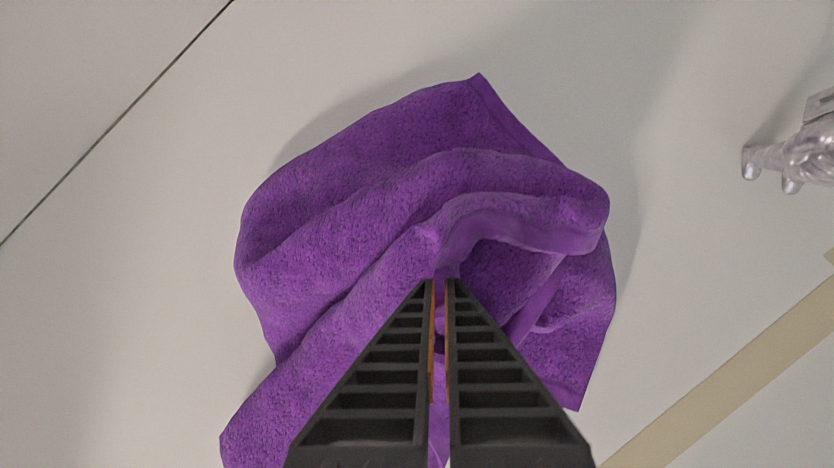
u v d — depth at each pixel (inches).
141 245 11.64
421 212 8.38
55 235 11.99
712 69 9.80
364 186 9.43
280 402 9.78
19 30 8.49
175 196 11.53
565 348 9.79
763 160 8.85
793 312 9.48
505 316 8.24
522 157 8.60
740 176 9.68
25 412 12.02
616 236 10.01
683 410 9.74
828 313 9.38
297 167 10.08
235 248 10.25
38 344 12.00
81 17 9.11
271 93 11.22
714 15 9.82
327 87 11.02
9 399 12.09
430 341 5.92
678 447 9.74
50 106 10.14
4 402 12.11
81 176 11.92
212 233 11.37
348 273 9.09
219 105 11.41
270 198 10.21
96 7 9.17
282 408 9.78
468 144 10.09
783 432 9.47
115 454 11.62
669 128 9.90
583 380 9.67
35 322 12.03
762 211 9.61
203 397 11.31
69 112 10.60
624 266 9.98
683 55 9.89
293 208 10.02
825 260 9.42
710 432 9.67
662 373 9.82
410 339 6.15
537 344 9.96
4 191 11.02
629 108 10.03
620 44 10.08
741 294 9.63
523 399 5.04
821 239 9.44
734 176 9.70
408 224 8.45
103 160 11.84
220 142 11.38
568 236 7.50
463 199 7.34
